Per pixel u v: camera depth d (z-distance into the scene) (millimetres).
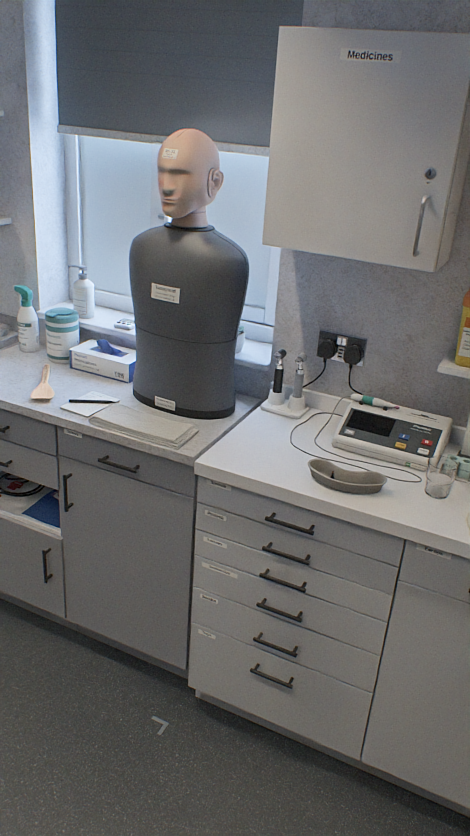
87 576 2232
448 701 1732
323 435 1961
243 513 1796
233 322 1945
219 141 2078
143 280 1933
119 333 2348
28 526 2277
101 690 2229
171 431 1915
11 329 2564
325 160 1660
